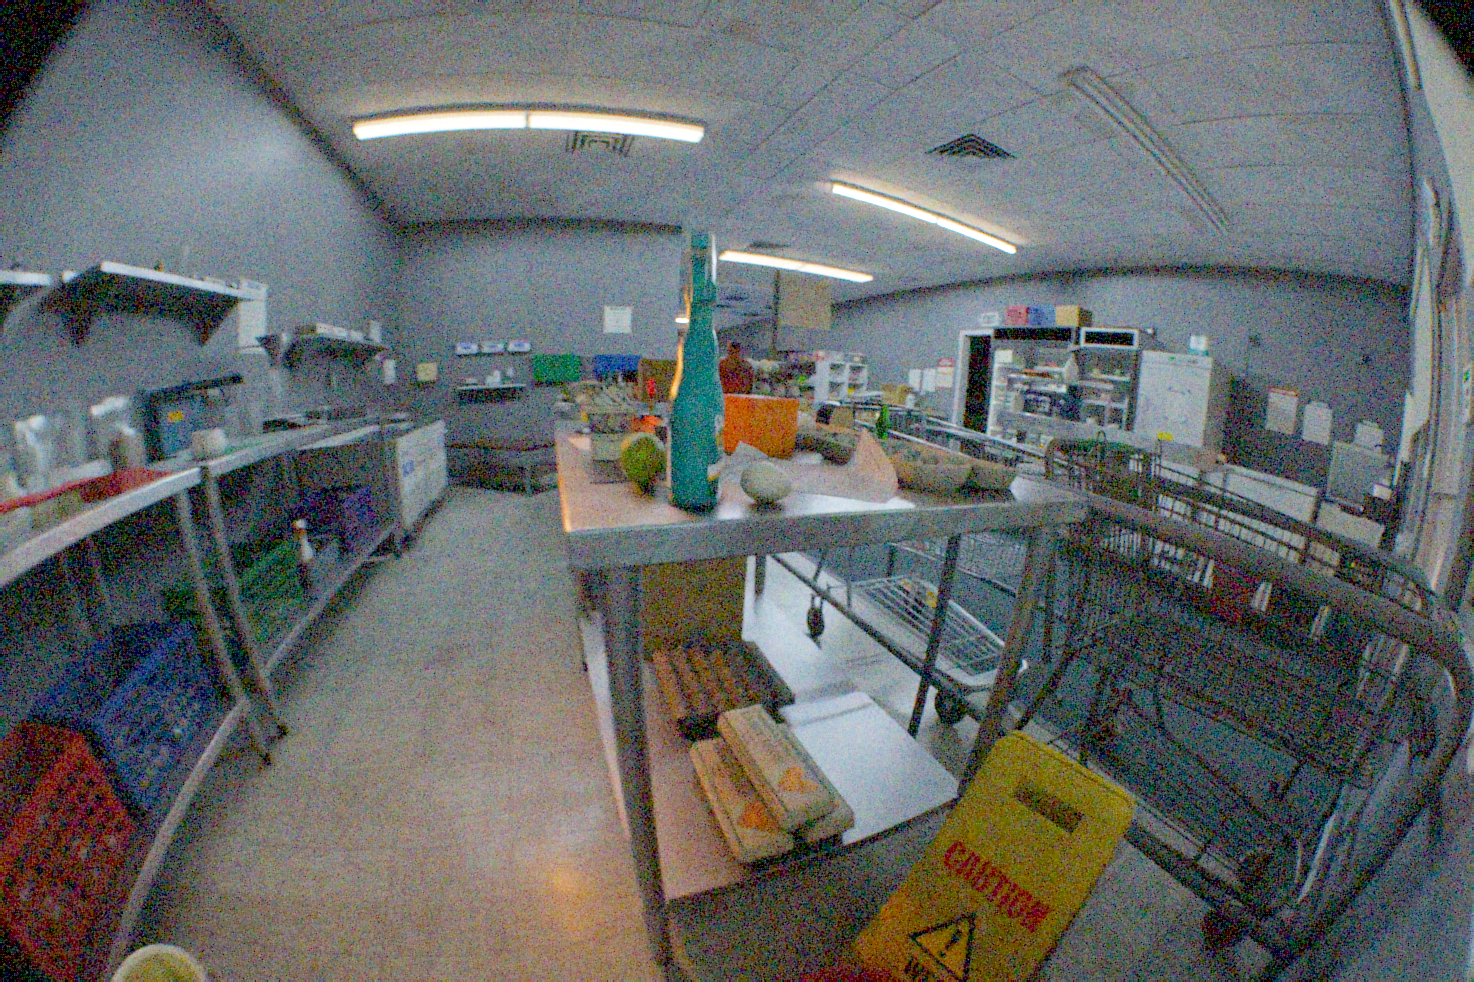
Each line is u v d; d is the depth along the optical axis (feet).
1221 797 3.183
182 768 1.918
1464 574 1.177
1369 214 3.376
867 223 15.231
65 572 1.627
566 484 1.886
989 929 1.643
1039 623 7.190
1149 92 4.464
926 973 1.802
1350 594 1.121
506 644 5.985
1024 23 4.047
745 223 16.278
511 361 15.954
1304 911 1.101
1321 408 8.070
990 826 1.799
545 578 8.143
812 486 2.023
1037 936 1.461
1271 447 9.925
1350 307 6.331
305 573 5.124
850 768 3.259
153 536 3.331
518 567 8.531
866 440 2.283
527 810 3.489
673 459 1.561
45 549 0.791
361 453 7.955
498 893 2.674
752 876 2.375
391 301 12.972
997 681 2.661
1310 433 8.563
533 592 7.572
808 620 6.838
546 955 2.292
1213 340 11.220
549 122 7.870
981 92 6.284
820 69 6.471
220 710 2.658
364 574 7.610
